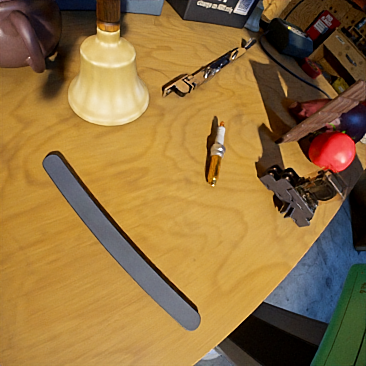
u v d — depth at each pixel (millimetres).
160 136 171
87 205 120
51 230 108
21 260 94
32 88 141
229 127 211
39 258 98
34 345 78
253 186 188
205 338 113
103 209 127
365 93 155
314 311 1103
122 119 156
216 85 237
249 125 227
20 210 104
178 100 199
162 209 143
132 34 222
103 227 118
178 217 145
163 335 106
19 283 88
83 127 146
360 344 141
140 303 110
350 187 271
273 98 282
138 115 168
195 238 143
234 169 188
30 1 105
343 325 172
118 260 113
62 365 78
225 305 129
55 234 108
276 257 163
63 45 173
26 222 103
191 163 171
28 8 104
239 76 270
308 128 208
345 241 1528
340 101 155
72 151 134
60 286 97
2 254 90
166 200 148
